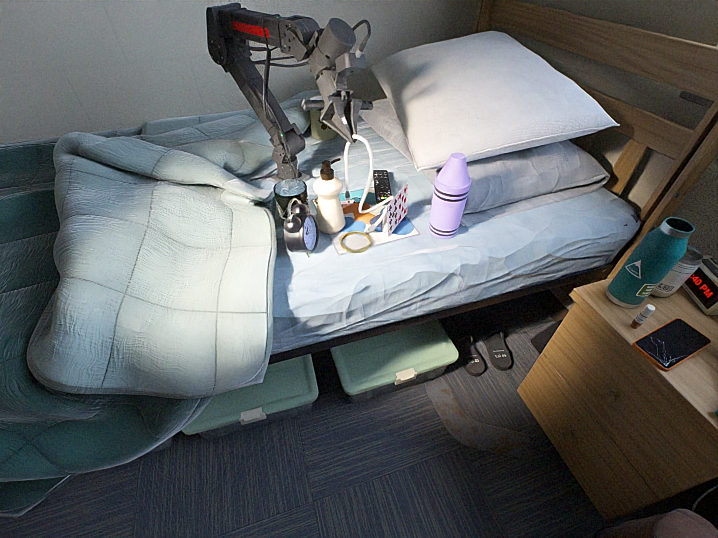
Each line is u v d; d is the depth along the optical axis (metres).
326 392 1.276
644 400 0.756
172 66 1.261
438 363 1.191
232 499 1.039
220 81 1.338
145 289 0.670
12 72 1.143
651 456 0.769
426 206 0.950
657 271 0.724
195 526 0.993
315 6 1.272
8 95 1.178
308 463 1.108
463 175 0.739
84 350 0.590
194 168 0.853
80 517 1.008
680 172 0.858
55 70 1.172
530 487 1.060
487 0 1.331
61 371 0.581
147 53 1.215
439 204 0.787
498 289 0.919
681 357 0.708
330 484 1.066
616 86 1.050
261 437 1.165
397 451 1.133
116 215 0.734
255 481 1.073
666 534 0.651
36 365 0.585
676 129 0.857
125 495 1.047
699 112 0.872
